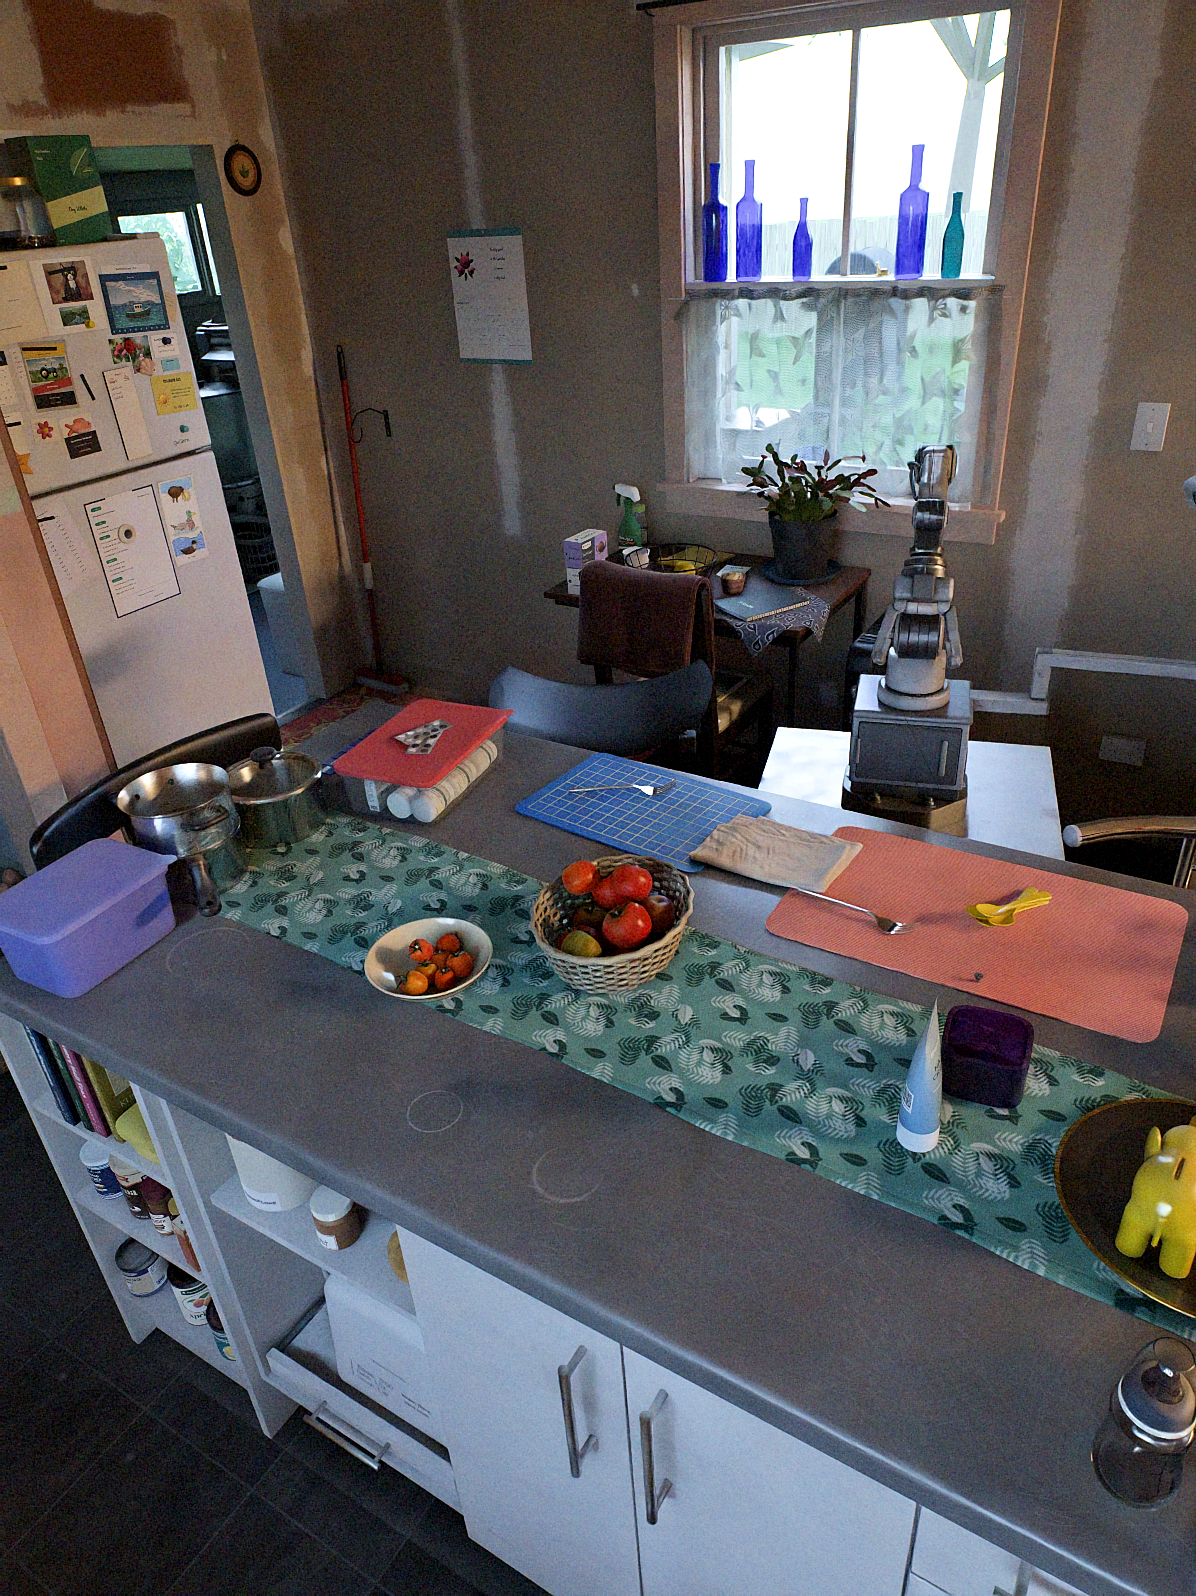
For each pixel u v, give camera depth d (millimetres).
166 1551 1682
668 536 3572
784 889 1544
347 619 4477
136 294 2647
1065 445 2818
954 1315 964
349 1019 1359
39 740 2319
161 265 2687
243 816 1694
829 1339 952
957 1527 898
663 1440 1097
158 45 3259
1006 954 1385
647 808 1756
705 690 2367
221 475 6193
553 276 3360
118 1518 1729
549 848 1676
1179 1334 935
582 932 1346
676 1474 1116
